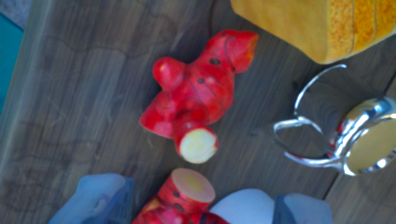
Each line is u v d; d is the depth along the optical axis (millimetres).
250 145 404
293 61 379
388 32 256
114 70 302
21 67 287
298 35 268
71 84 292
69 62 284
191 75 300
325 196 507
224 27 329
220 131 377
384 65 442
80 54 285
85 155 324
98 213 100
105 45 290
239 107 375
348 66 417
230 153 396
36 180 314
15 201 314
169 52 316
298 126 424
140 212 361
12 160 298
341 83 375
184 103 295
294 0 253
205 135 266
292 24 267
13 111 289
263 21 294
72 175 327
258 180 434
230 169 407
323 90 378
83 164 327
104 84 304
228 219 403
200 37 323
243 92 369
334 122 355
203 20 317
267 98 386
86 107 305
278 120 400
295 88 397
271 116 399
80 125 310
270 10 280
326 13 235
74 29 276
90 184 115
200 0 308
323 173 482
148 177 363
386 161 379
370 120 344
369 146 360
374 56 428
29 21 284
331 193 507
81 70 291
